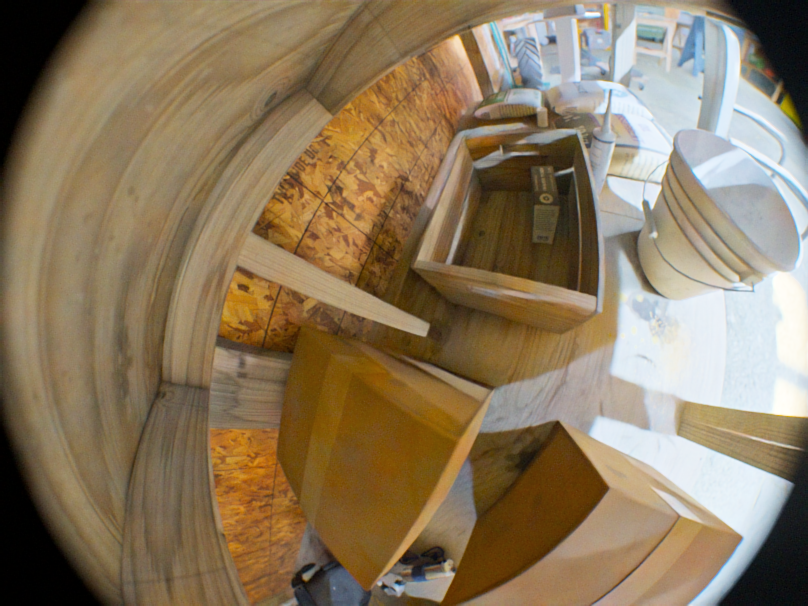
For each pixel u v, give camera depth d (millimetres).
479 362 372
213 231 150
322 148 318
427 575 144
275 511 313
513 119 533
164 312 99
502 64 1138
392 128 448
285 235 320
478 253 449
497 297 268
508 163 357
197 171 77
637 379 152
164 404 75
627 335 191
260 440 310
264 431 322
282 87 114
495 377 340
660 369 120
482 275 232
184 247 119
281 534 310
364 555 79
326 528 113
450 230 379
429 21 65
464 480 279
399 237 606
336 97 186
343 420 159
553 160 274
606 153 155
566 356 266
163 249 71
